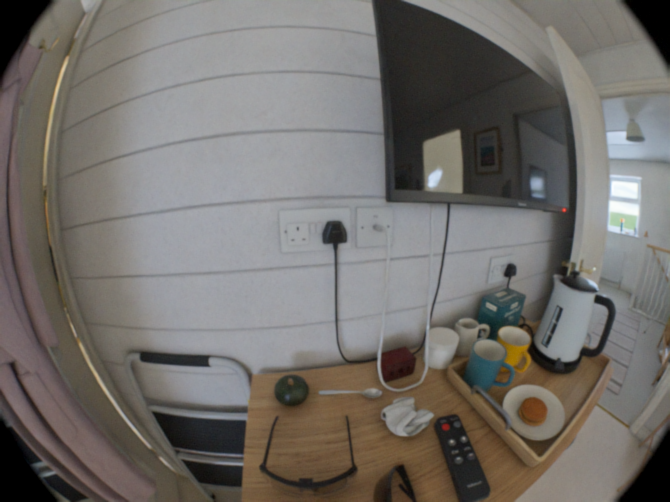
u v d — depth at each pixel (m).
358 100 0.405
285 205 0.421
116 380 0.390
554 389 0.266
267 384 0.421
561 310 0.329
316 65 0.368
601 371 0.227
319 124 0.400
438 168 0.324
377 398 0.383
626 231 1.593
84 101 0.227
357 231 0.458
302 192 0.423
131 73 0.260
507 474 0.151
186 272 0.400
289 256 0.443
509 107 0.335
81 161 0.269
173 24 0.252
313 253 0.453
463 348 0.468
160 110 0.312
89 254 0.322
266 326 0.463
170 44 0.270
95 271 0.334
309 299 0.472
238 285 0.431
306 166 0.414
